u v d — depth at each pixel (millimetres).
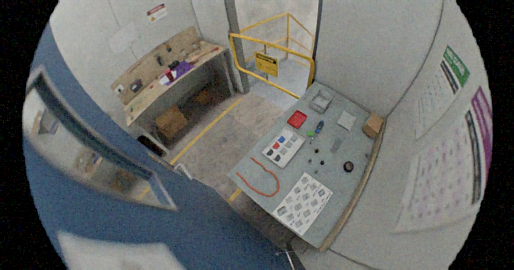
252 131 2005
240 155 1837
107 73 1087
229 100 2352
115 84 1112
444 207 83
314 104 1004
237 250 447
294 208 712
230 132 2029
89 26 514
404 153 421
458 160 87
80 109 177
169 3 1214
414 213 186
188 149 1944
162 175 511
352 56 811
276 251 830
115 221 127
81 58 639
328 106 1048
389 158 551
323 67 1065
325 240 583
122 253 88
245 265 360
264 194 763
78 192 81
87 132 187
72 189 70
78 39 462
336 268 329
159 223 245
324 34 845
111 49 973
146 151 528
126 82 1228
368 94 907
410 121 467
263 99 2293
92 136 203
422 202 177
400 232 195
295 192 759
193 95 2508
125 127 1674
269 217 1416
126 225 146
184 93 2329
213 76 2451
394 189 367
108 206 135
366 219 427
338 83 1064
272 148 911
